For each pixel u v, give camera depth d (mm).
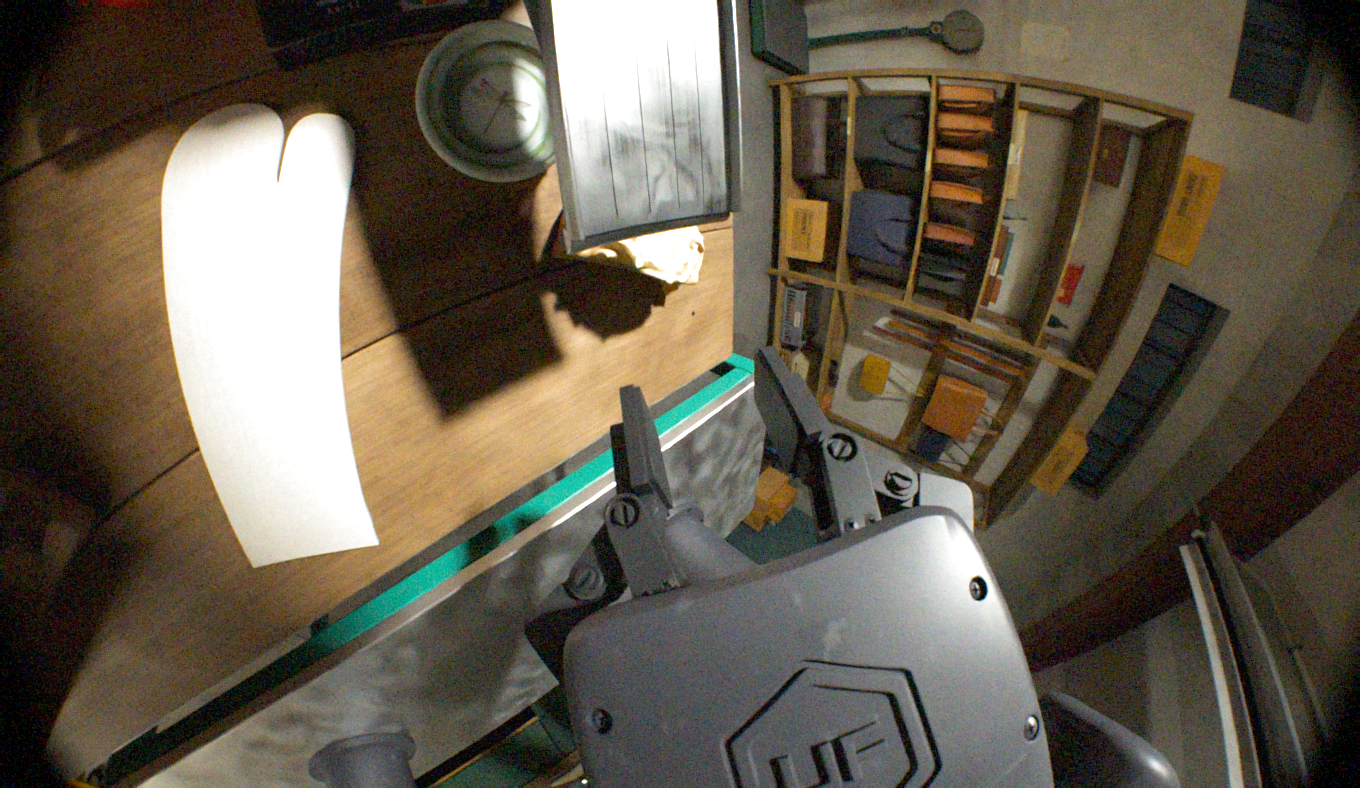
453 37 81
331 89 64
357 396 135
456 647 202
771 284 2078
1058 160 745
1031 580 1572
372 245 116
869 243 1470
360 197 101
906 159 1127
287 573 108
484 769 546
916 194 1301
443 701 202
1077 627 819
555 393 244
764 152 1522
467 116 117
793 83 1233
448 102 105
